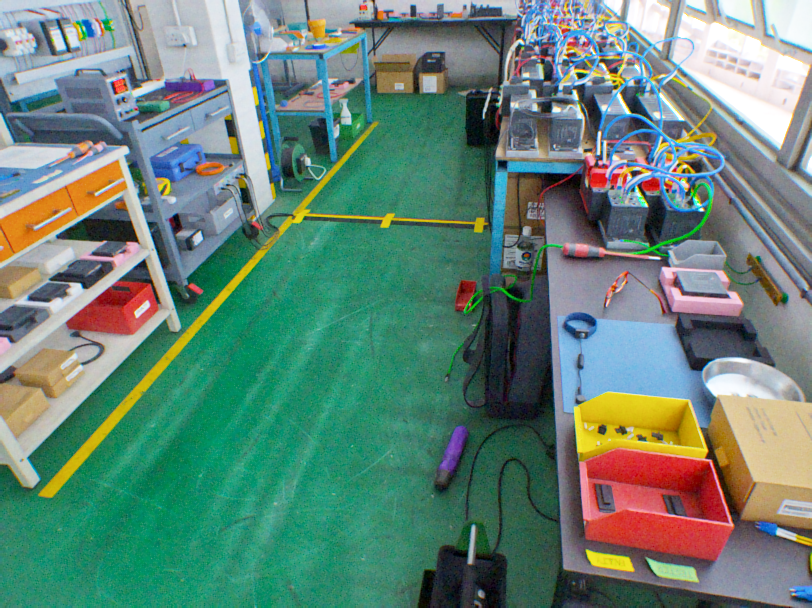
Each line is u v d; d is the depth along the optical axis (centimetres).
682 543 70.2
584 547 72.8
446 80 627.3
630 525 70.5
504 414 185.6
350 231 318.9
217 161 291.9
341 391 202.3
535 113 179.3
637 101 194.6
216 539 152.7
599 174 153.3
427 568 143.3
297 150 370.9
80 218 181.9
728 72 521.2
